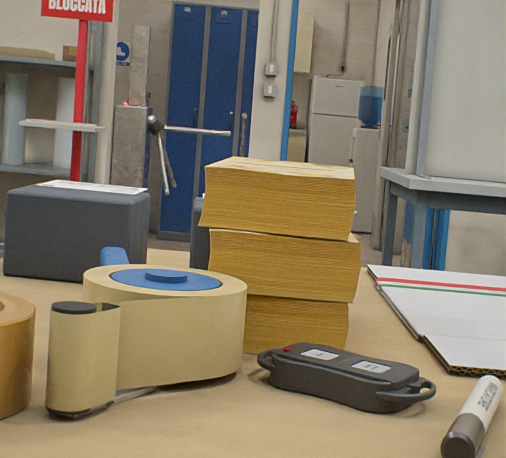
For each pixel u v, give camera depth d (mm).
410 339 772
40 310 757
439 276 1070
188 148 7742
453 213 5949
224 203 672
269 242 666
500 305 921
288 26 5830
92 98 5813
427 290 969
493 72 3546
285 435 511
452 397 614
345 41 10979
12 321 495
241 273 669
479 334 777
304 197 665
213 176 671
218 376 589
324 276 668
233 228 674
